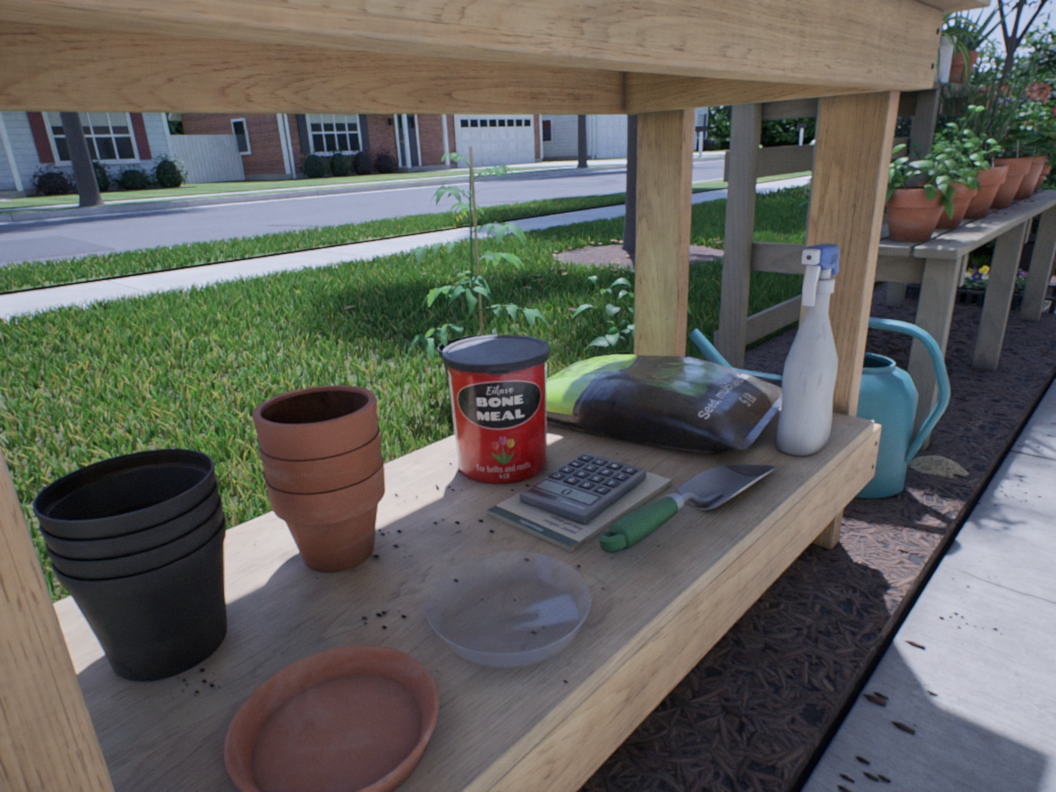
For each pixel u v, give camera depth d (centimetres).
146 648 55.4
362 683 54.9
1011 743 79.5
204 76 64.9
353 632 61.7
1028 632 96.7
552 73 98.2
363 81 76.9
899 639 96.4
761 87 96.0
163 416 179.4
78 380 211.8
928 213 135.8
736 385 100.7
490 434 85.1
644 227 119.6
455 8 32.7
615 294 311.7
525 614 62.9
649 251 120.2
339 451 64.7
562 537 73.8
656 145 113.6
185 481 62.0
